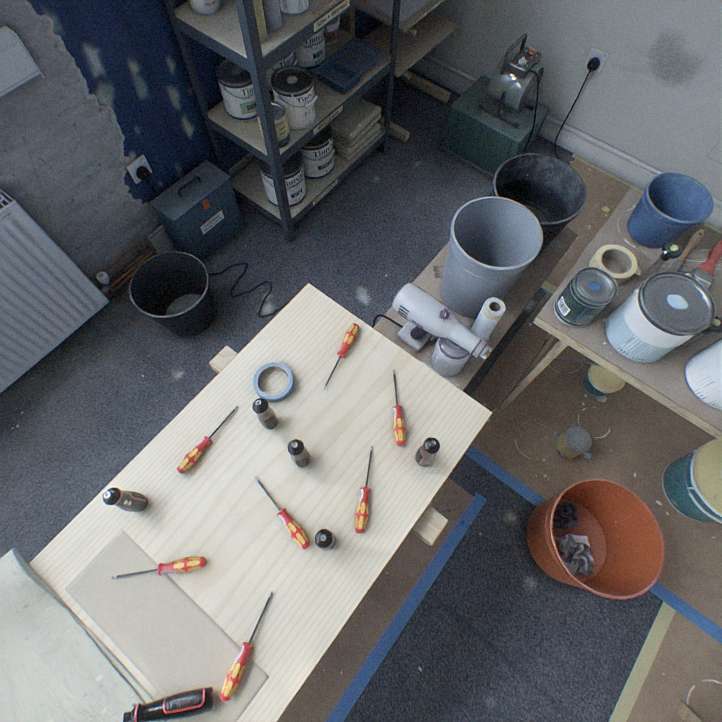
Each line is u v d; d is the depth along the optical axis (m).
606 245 1.234
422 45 2.286
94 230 1.838
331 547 0.937
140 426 1.873
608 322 1.168
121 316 2.075
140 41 1.555
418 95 2.686
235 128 1.861
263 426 1.080
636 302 1.048
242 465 1.069
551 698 1.526
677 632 1.606
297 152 2.051
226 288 2.142
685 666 1.567
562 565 1.415
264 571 0.980
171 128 1.847
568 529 1.734
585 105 2.313
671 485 1.743
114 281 2.084
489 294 1.321
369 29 2.472
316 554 0.995
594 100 2.269
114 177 1.772
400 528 1.018
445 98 2.636
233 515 1.025
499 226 1.363
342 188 2.395
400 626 1.600
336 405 1.131
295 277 2.171
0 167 1.440
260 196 2.198
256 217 2.311
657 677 1.553
